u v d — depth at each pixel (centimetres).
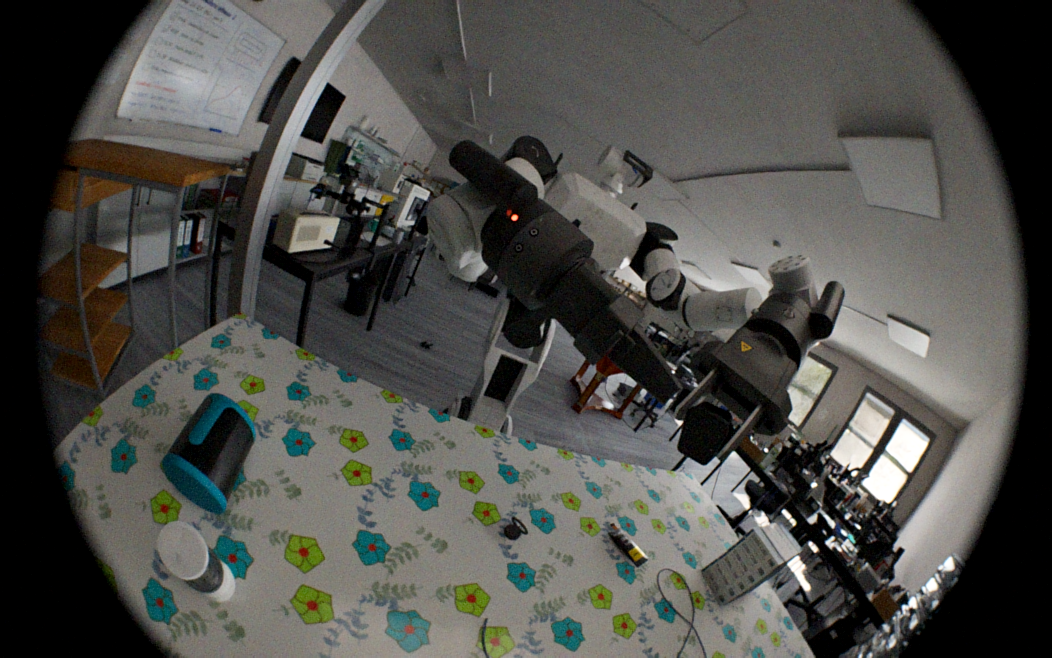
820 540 64.4
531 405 233.0
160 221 63.2
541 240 22.2
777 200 163.4
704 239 373.7
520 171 27.1
